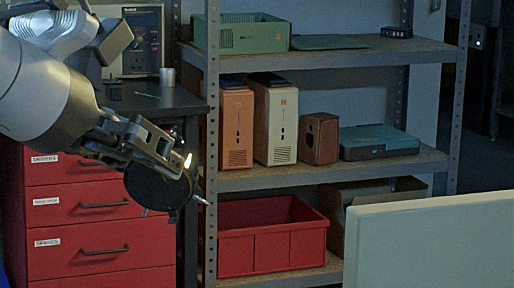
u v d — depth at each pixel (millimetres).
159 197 913
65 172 2686
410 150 3325
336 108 3600
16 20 810
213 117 2943
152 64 3067
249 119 3078
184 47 3116
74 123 779
